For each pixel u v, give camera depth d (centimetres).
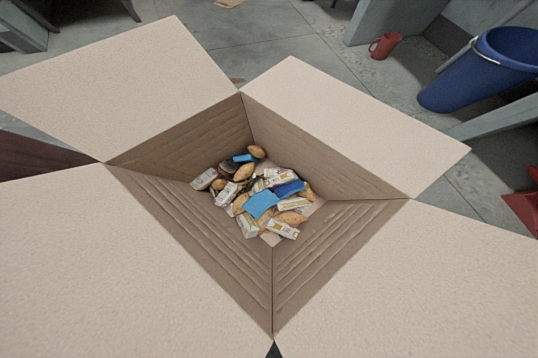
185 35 22.0
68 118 19.4
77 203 17.5
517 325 10.8
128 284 14.4
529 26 56.9
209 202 42.0
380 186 23.0
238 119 34.1
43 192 17.1
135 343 12.3
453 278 13.7
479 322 11.5
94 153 21.3
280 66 27.6
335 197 42.5
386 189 22.6
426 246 16.1
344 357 12.7
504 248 13.9
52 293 12.6
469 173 56.0
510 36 49.5
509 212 51.1
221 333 14.3
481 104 67.9
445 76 56.0
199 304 15.1
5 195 15.9
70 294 12.9
